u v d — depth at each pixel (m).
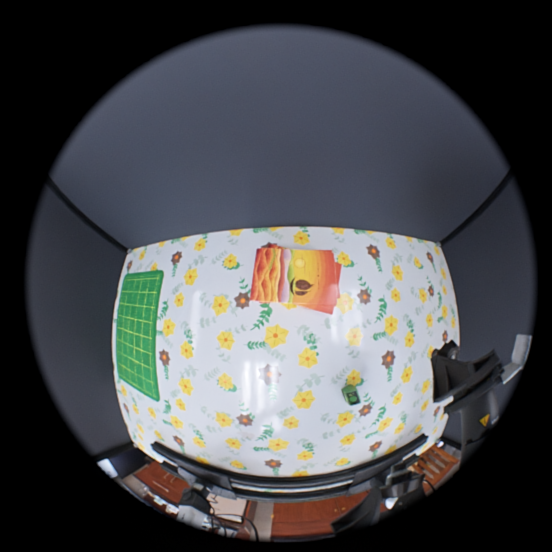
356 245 0.403
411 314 0.330
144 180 0.189
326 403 0.273
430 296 0.342
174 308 0.357
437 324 0.309
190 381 0.292
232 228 0.422
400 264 0.381
